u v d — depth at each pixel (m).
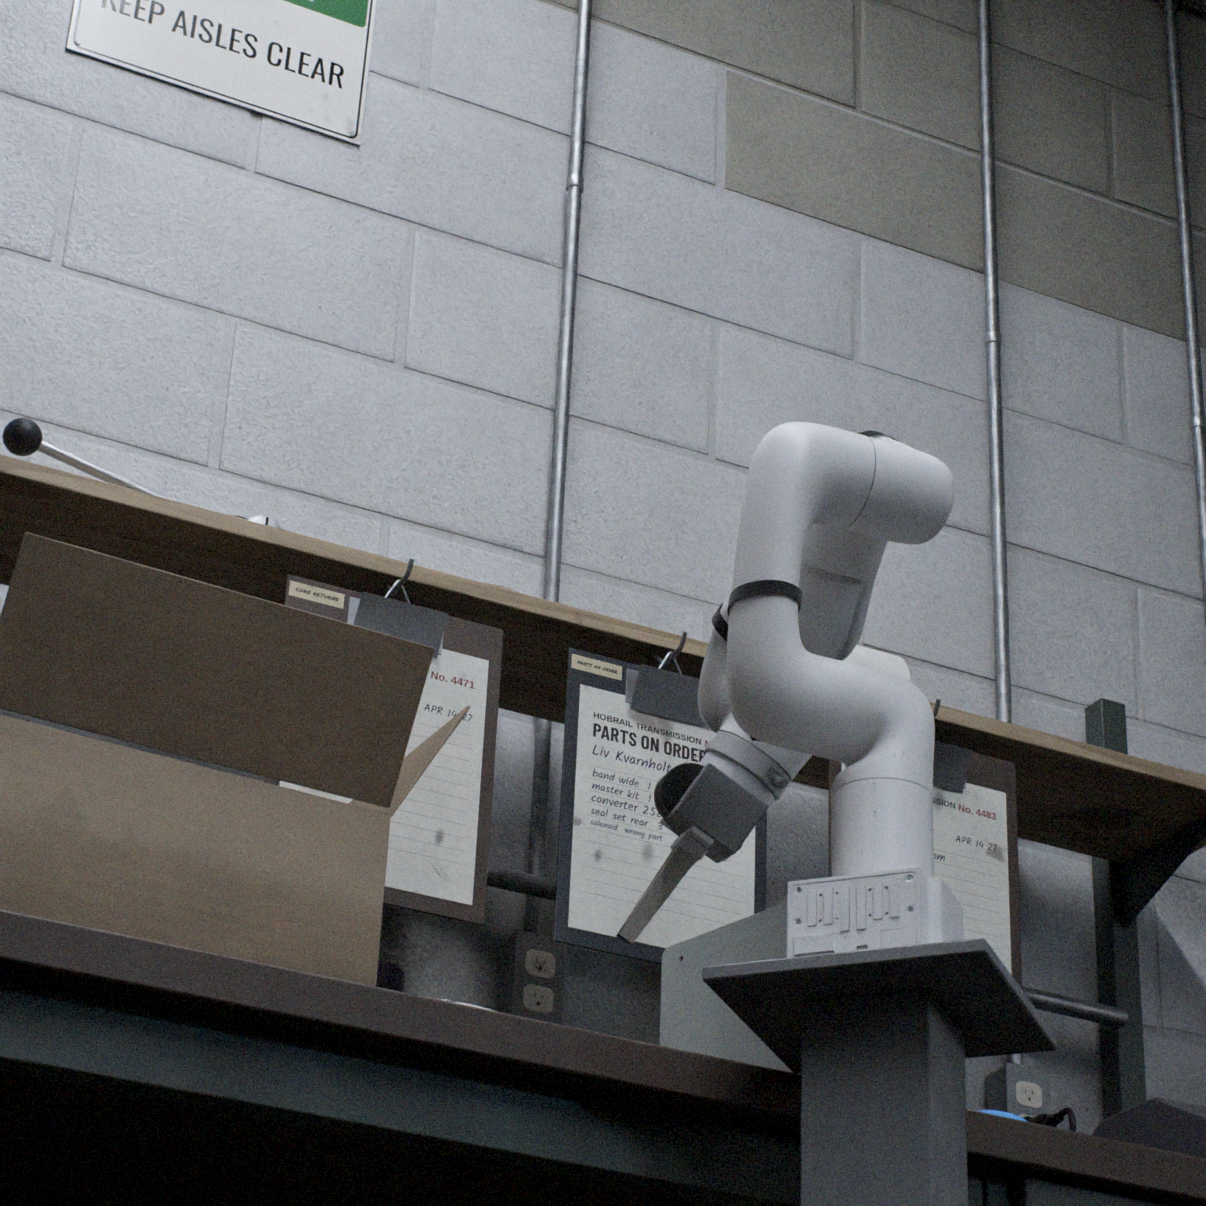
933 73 3.885
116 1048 2.070
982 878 2.961
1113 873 3.357
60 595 2.228
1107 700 3.469
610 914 2.741
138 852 2.225
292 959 2.253
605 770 2.809
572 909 2.724
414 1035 2.142
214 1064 2.099
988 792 3.013
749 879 2.830
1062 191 3.900
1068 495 3.659
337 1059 2.144
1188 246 3.918
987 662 3.478
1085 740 3.494
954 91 3.889
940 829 2.964
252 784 2.300
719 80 3.702
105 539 2.778
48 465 3.013
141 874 2.219
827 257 3.650
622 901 2.753
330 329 3.253
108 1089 2.082
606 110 3.587
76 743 2.238
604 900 2.745
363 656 2.334
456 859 2.691
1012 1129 2.348
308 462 3.161
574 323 3.416
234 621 2.287
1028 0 4.036
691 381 3.460
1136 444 3.755
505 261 3.409
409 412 3.251
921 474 2.341
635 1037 3.033
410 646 2.350
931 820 2.252
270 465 3.137
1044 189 3.886
